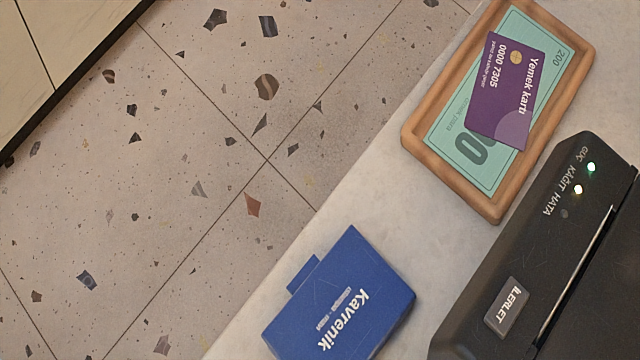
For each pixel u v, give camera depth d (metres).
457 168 0.556
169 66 1.785
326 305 0.505
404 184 0.561
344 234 0.527
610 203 0.394
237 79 1.754
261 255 1.551
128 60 1.803
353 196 0.559
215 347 0.513
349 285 0.510
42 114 1.731
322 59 1.764
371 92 1.713
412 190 0.558
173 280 1.537
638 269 0.373
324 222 0.551
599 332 0.360
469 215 0.546
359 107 1.697
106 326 1.499
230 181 1.633
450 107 0.580
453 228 0.542
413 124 0.568
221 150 1.670
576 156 0.408
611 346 0.356
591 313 0.365
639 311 0.363
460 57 0.593
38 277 1.557
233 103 1.724
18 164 1.691
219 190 1.625
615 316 0.363
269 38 1.802
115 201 1.629
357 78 1.733
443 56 0.611
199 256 1.558
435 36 1.774
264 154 1.658
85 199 1.636
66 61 1.632
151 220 1.603
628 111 0.577
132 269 1.554
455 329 0.376
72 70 1.662
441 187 0.558
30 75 1.559
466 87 0.588
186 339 1.478
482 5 0.633
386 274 0.512
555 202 0.397
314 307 0.505
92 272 1.556
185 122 1.710
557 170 0.411
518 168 0.547
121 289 1.535
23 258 1.580
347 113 1.692
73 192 1.647
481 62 0.596
